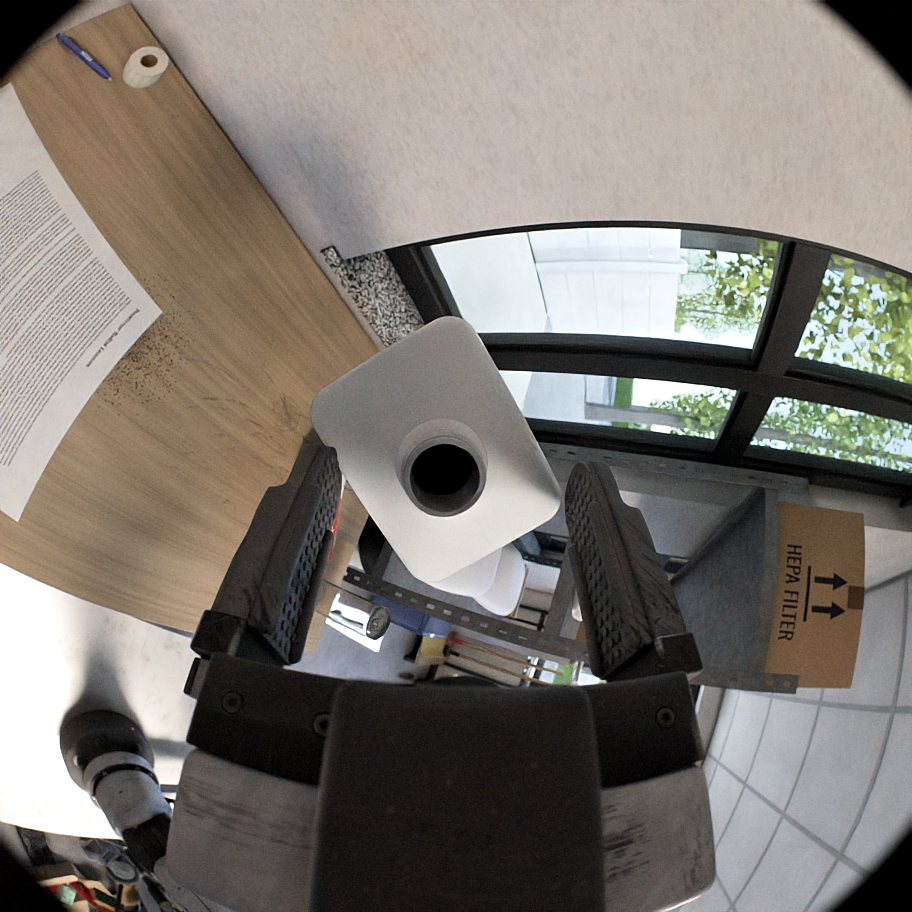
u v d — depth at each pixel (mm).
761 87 117
